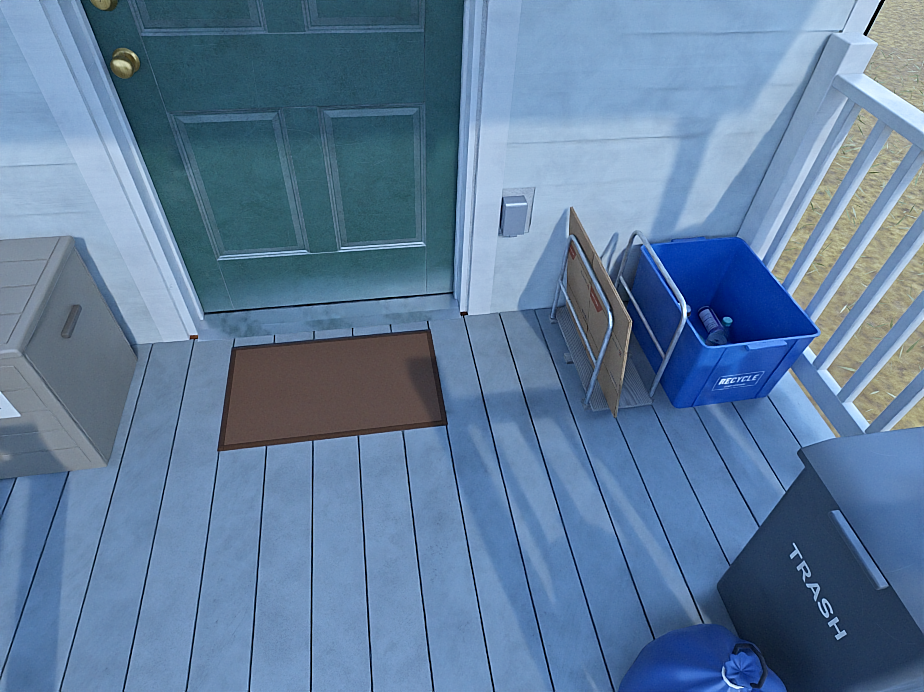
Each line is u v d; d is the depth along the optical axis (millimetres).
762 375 1901
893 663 988
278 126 1719
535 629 1470
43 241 1610
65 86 1427
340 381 1987
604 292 1725
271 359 2042
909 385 1553
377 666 1397
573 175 1872
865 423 1737
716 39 1631
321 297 2218
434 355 2087
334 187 1896
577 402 1976
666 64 1655
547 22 1516
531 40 1549
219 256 2013
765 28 1624
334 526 1635
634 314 2178
